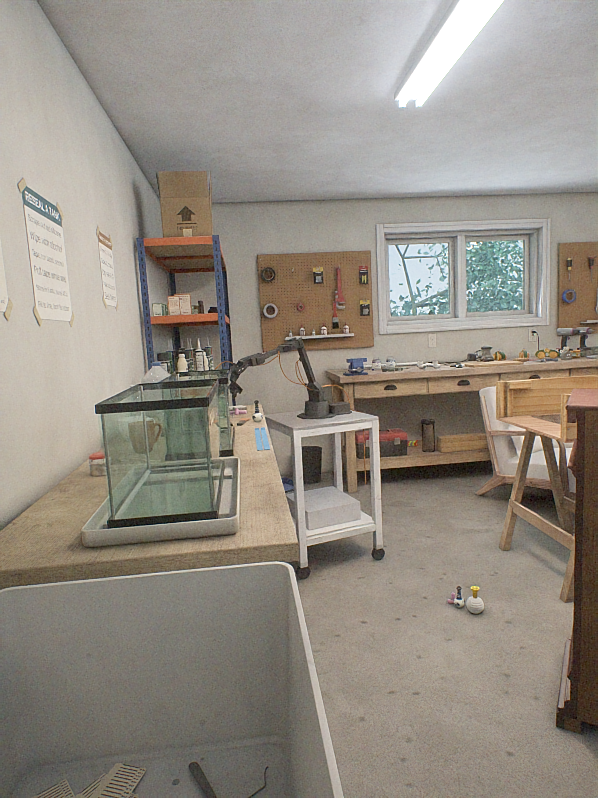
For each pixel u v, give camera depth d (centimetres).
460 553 279.9
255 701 88.6
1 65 130.7
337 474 311.2
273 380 437.6
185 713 87.5
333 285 430.6
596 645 149.1
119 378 231.6
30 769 84.8
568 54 209.1
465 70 217.8
